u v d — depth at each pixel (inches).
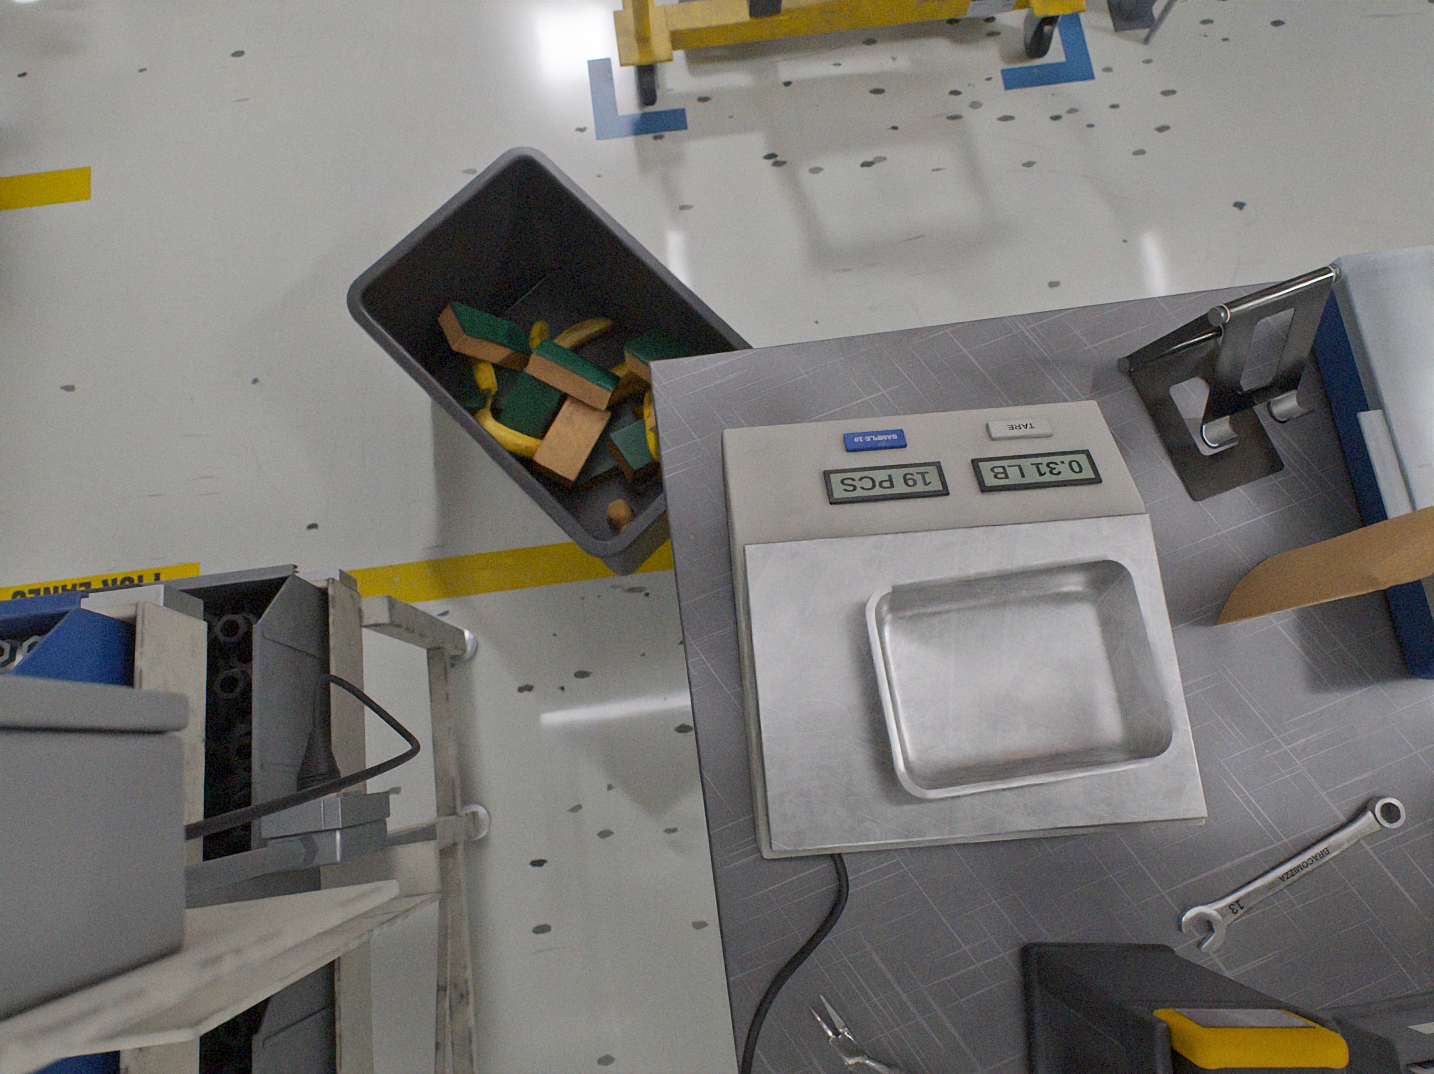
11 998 8.60
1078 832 21.95
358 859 31.70
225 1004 18.03
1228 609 25.80
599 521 63.06
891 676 22.13
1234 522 26.62
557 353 59.82
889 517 23.67
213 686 42.07
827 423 25.77
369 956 41.42
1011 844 24.72
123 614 27.80
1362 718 25.44
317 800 28.24
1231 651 25.83
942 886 24.49
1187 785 21.69
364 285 53.21
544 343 60.15
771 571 22.78
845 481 24.30
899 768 20.23
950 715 21.98
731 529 24.25
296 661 39.12
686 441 27.15
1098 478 24.04
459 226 55.61
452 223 54.92
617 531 62.75
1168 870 24.59
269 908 15.08
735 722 25.40
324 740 29.06
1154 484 26.87
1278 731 25.36
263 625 36.55
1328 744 25.29
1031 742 21.85
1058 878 24.54
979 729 21.91
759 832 22.11
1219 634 25.93
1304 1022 17.13
